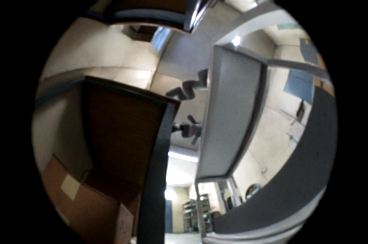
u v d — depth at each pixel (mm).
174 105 475
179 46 1958
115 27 304
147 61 1245
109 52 406
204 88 695
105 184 528
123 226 108
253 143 2500
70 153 338
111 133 569
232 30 122
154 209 90
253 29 83
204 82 648
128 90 420
